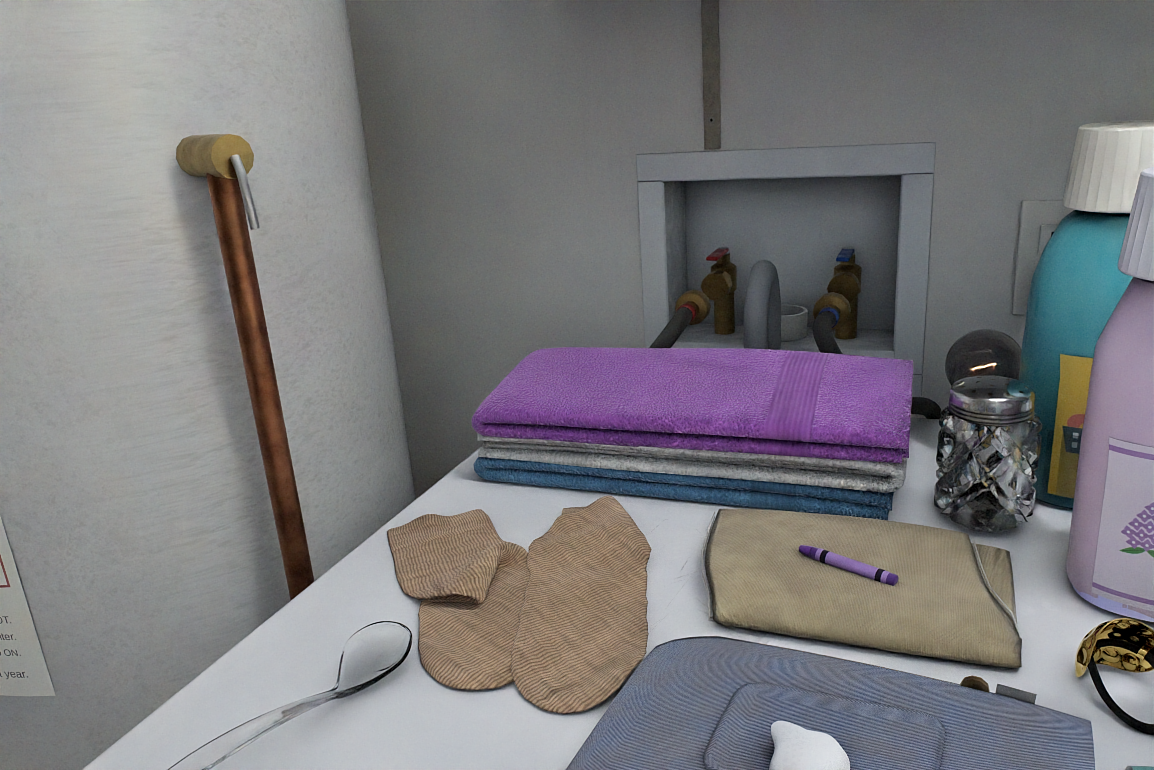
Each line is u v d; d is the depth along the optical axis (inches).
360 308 32.93
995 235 34.55
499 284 43.49
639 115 38.24
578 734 18.52
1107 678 19.04
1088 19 31.22
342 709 19.81
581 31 38.01
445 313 45.21
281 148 28.53
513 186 41.53
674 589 23.53
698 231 42.22
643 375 30.19
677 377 29.78
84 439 26.69
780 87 35.75
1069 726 16.60
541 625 21.86
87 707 29.30
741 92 36.37
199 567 29.10
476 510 28.36
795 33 34.90
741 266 41.99
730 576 22.75
